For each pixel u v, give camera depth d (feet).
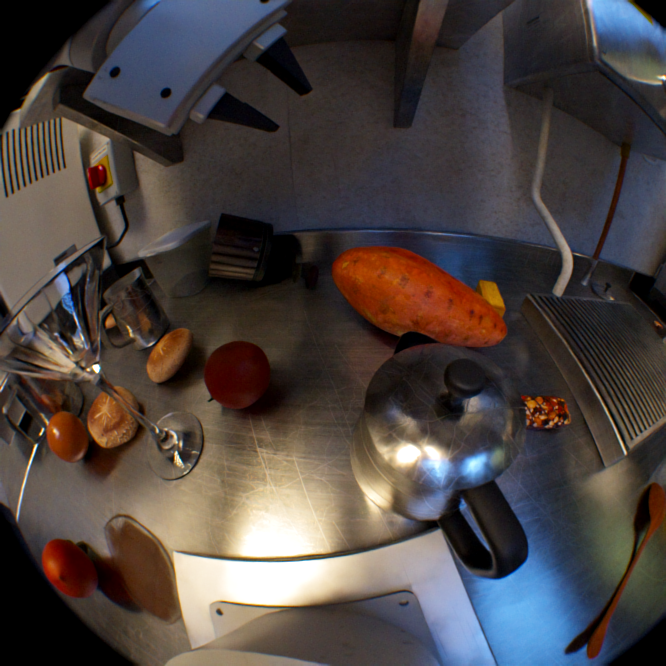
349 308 0.997
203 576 0.201
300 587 0.238
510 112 0.769
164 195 0.999
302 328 0.896
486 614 0.183
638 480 0.304
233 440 0.531
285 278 1.205
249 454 0.507
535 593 0.189
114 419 0.416
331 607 0.202
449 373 0.268
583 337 0.698
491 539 0.181
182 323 0.912
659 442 0.360
